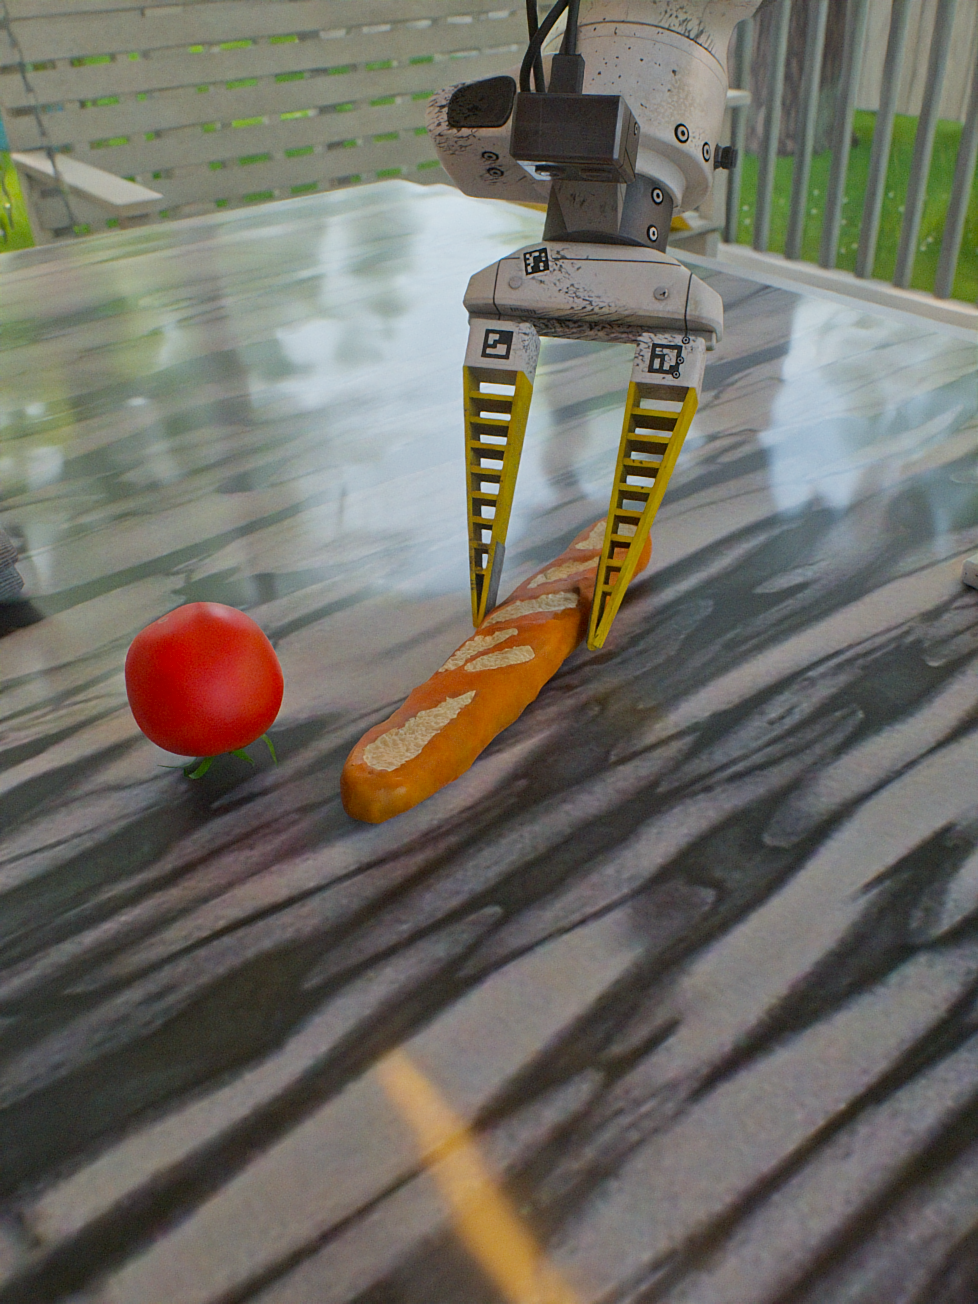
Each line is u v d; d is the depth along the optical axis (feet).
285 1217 0.984
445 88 1.664
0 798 1.464
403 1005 1.166
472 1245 0.957
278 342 2.920
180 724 1.359
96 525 2.098
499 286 1.660
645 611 1.776
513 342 1.670
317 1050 1.125
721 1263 0.937
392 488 2.178
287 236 3.827
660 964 1.197
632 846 1.345
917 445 2.245
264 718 1.412
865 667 1.628
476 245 3.634
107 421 2.519
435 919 1.262
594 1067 1.096
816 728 1.516
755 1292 0.916
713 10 1.572
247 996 1.184
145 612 1.834
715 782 1.434
